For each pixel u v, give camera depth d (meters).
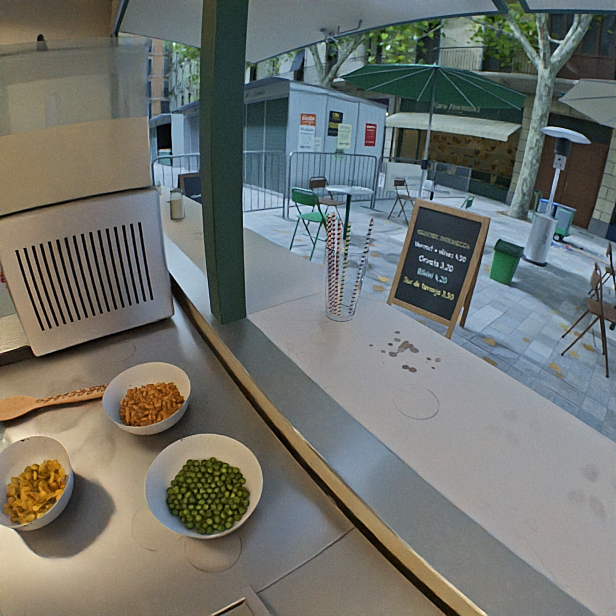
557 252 5.117
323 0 1.038
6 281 0.418
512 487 0.315
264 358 0.503
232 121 0.422
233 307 0.577
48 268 0.464
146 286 0.608
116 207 0.505
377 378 0.495
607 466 0.318
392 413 0.430
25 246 0.421
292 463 0.404
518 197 7.715
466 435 0.393
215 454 0.384
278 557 0.289
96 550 0.255
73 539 0.257
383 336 0.600
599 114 2.284
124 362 0.550
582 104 2.193
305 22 1.288
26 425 0.380
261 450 0.419
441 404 0.447
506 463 0.348
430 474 0.341
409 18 1.043
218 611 0.227
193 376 0.539
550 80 5.806
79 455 0.362
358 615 0.233
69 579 0.216
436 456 0.365
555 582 0.202
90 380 0.495
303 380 0.464
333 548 0.302
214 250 0.509
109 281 0.552
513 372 1.996
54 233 0.449
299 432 0.379
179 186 3.099
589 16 4.268
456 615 0.243
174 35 1.552
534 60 5.981
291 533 0.316
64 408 0.429
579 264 4.623
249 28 1.432
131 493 0.331
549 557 0.228
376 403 0.447
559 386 1.850
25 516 0.250
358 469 0.335
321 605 0.243
